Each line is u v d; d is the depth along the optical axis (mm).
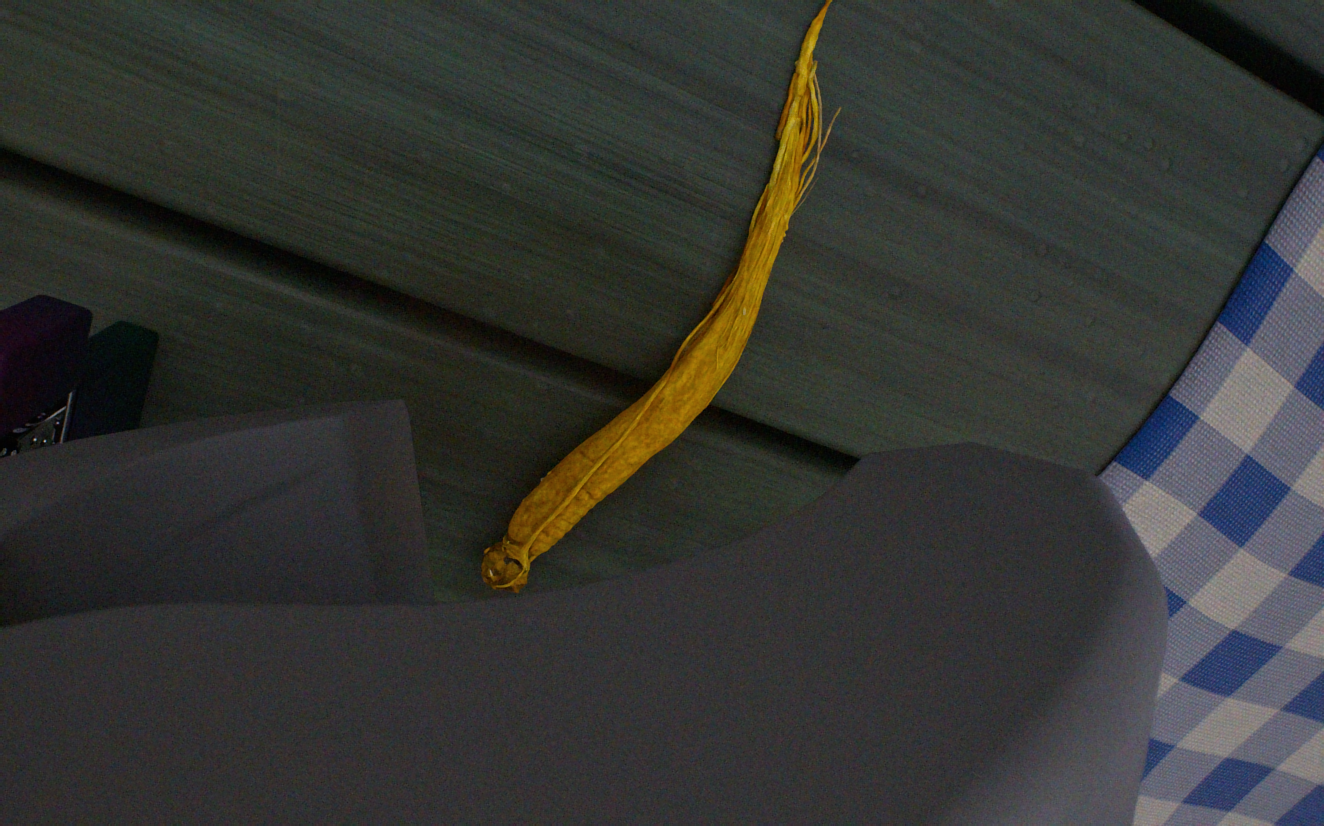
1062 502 70
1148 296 227
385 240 194
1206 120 209
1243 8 199
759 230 200
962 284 218
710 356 204
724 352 204
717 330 204
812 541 54
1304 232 224
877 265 213
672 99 190
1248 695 296
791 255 209
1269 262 226
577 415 218
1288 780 318
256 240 193
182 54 173
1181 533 261
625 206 198
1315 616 284
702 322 208
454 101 184
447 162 189
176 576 78
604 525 232
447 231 195
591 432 220
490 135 188
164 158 180
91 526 68
